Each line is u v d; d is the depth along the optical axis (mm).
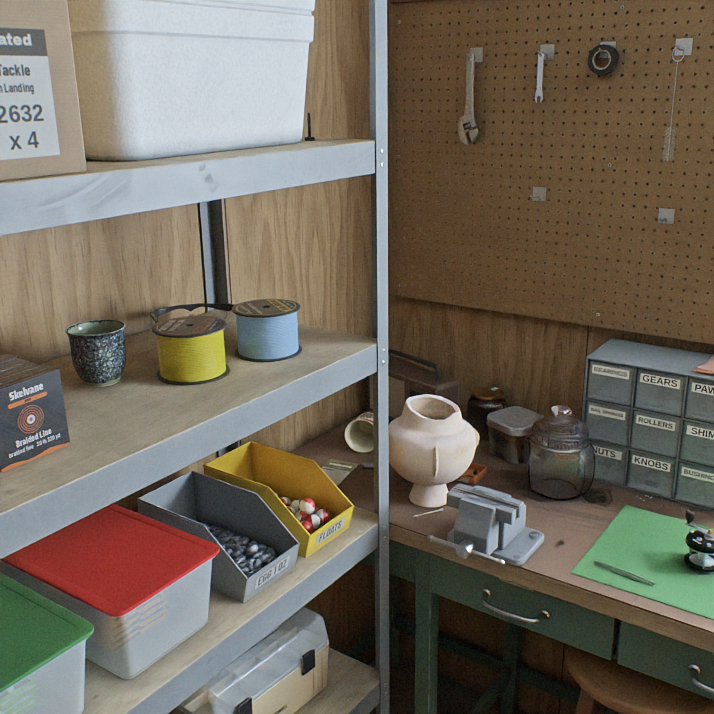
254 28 1233
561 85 1875
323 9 1941
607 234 1904
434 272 2206
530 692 2428
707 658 1454
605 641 1567
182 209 1690
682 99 1734
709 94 1702
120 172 1004
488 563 1636
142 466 1116
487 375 2225
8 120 894
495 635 2448
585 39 1817
